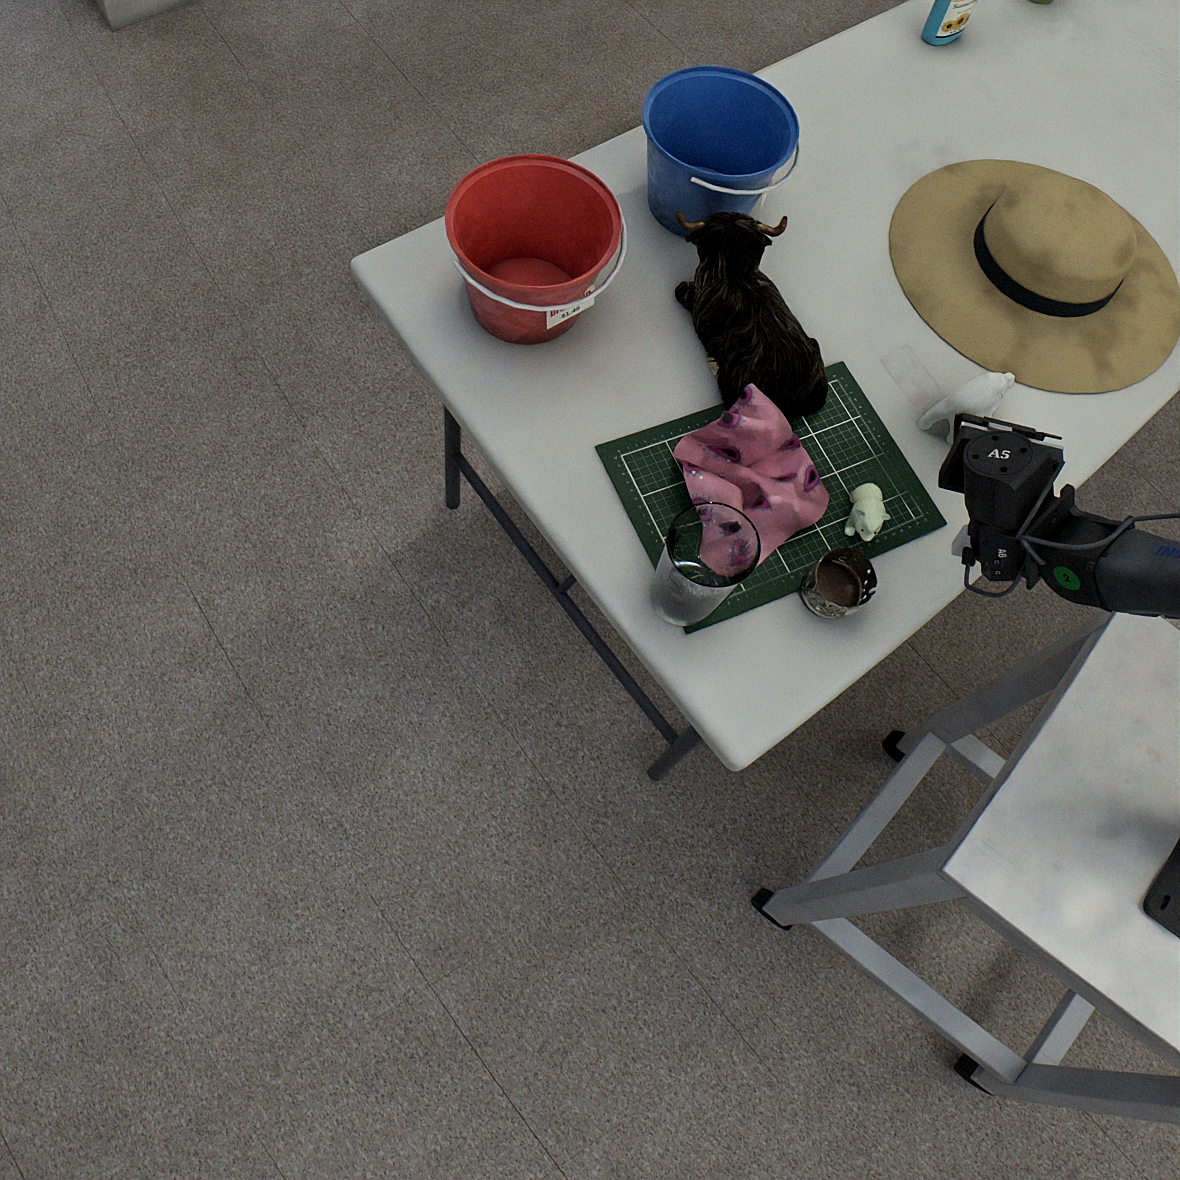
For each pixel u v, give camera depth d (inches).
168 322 78.13
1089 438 44.59
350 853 53.97
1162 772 34.09
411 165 90.98
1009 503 32.37
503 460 42.45
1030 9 65.97
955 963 50.93
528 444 42.99
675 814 56.88
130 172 87.90
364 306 80.74
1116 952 29.57
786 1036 48.12
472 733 59.58
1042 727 35.43
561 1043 47.50
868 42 62.27
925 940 51.90
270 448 71.82
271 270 82.30
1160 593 28.42
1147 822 32.78
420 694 61.00
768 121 50.38
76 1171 40.15
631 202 52.42
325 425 73.48
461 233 45.16
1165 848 32.08
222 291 80.53
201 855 52.93
